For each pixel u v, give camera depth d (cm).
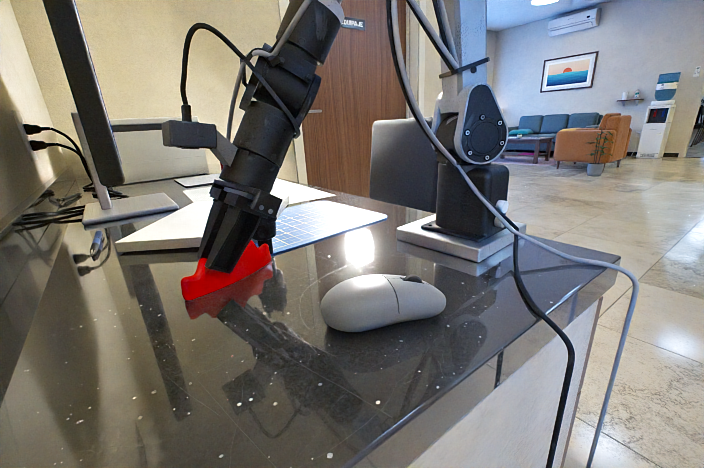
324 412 20.1
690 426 97.7
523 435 33.0
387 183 137.4
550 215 301.3
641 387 112.2
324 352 25.4
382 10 233.2
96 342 28.3
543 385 33.0
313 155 228.6
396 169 131.5
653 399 107.4
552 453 29.6
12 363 26.3
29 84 111.6
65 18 46.3
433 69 260.9
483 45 37.0
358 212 63.0
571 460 90.3
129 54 148.5
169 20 154.1
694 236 235.0
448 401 21.6
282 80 34.6
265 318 30.3
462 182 41.6
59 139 141.5
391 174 134.5
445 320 28.4
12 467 17.9
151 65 154.2
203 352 26.2
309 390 21.8
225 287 36.8
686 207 300.7
